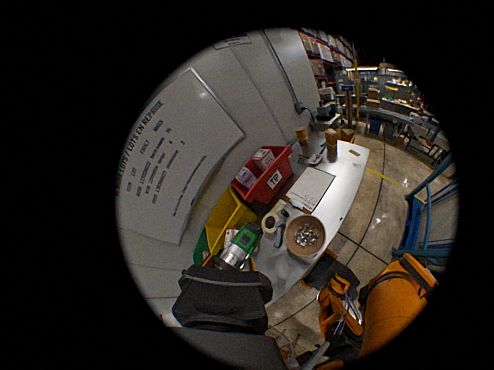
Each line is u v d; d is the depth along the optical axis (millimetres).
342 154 566
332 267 824
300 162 677
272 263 446
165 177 218
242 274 79
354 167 486
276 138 705
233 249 134
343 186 473
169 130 134
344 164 526
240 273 80
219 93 213
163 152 159
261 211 635
